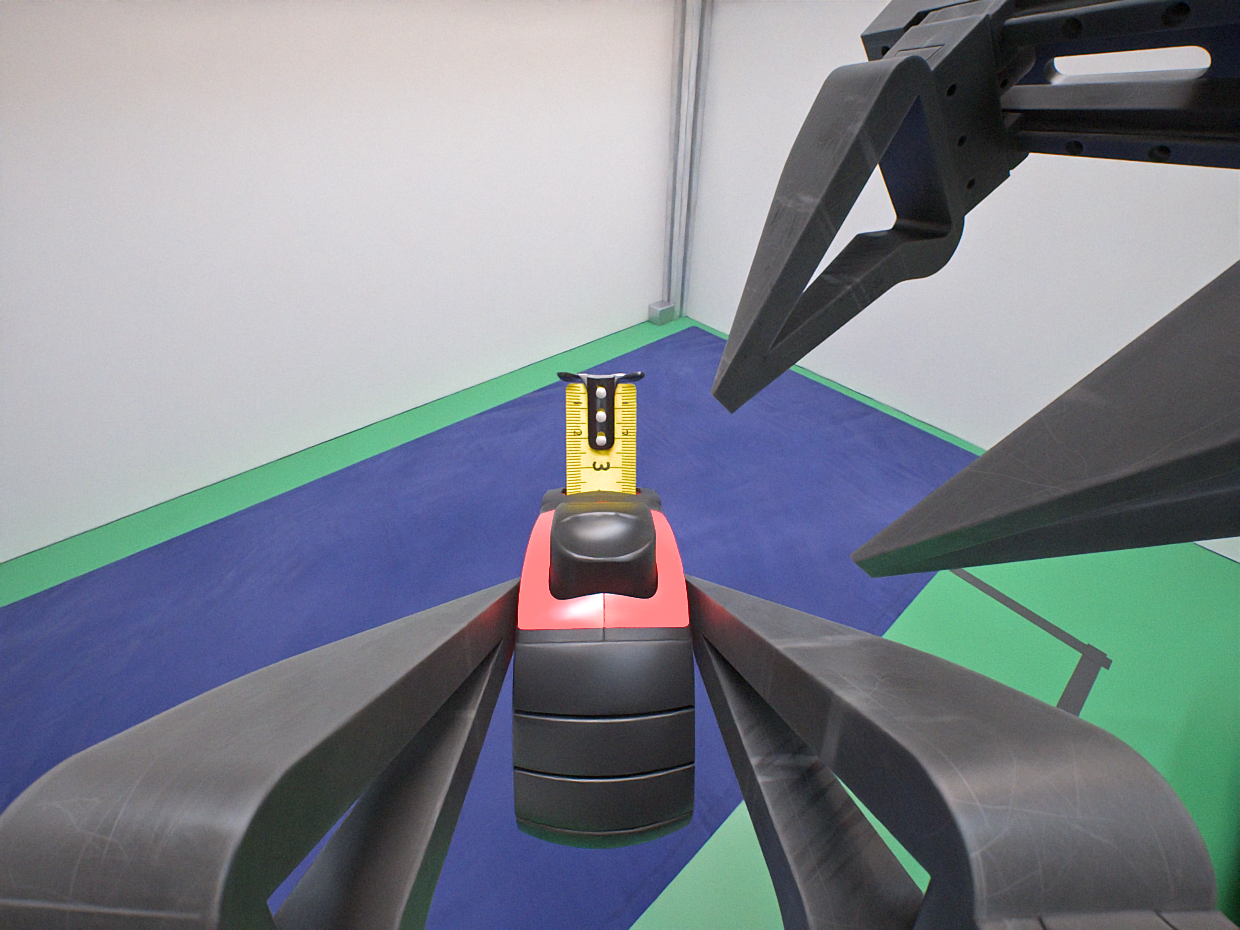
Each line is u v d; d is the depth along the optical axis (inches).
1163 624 15.25
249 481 22.68
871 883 2.23
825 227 3.81
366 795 2.58
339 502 21.23
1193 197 14.23
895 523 2.65
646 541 3.69
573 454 5.51
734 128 25.73
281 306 20.43
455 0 18.46
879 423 24.26
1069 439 2.02
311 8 16.21
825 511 19.64
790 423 24.57
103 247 16.23
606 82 23.88
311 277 20.53
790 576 17.21
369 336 23.44
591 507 4.18
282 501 21.43
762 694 2.53
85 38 13.75
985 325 20.13
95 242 16.05
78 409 18.13
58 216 15.25
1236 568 16.77
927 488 20.46
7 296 15.49
